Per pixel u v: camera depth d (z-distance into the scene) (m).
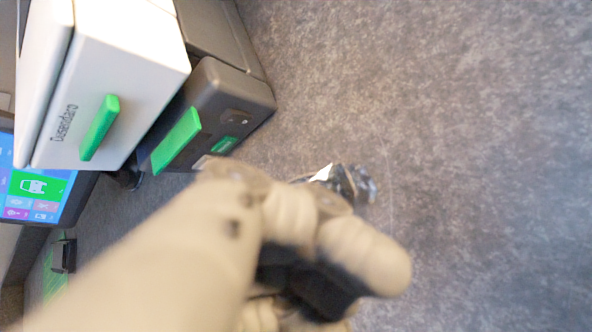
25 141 0.137
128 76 0.124
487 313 0.118
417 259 0.137
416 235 0.138
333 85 0.176
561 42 0.108
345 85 0.171
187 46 0.150
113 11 0.113
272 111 0.201
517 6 0.118
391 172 0.148
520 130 0.114
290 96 0.201
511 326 0.113
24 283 0.985
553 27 0.110
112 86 0.125
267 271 0.069
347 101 0.169
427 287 0.134
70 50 0.104
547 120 0.109
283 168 0.201
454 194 0.128
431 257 0.133
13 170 0.261
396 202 0.146
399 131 0.147
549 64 0.110
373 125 0.157
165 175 0.325
